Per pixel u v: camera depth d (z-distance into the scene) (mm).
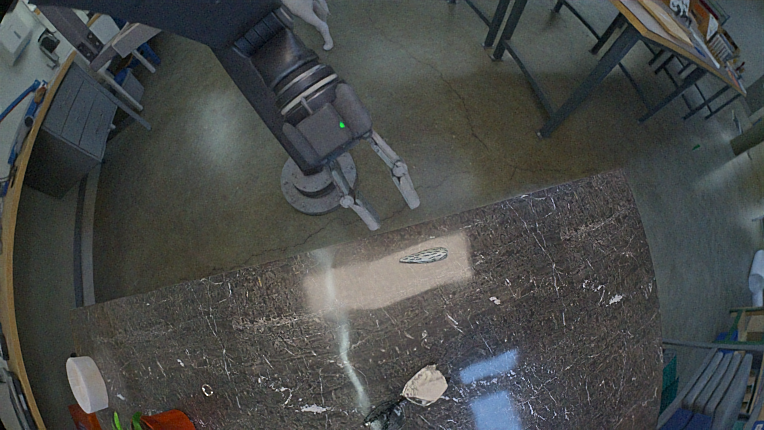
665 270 1026
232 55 386
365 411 295
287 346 316
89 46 144
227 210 1110
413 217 1103
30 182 428
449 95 1259
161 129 1246
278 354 313
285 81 179
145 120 1278
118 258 1039
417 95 1256
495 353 314
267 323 323
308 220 1099
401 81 1279
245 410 287
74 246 848
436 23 1422
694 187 1174
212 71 1349
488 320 325
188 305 324
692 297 966
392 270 342
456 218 358
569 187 371
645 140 1246
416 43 1361
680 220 1104
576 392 291
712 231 1081
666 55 1670
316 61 187
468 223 357
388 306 331
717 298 936
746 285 911
